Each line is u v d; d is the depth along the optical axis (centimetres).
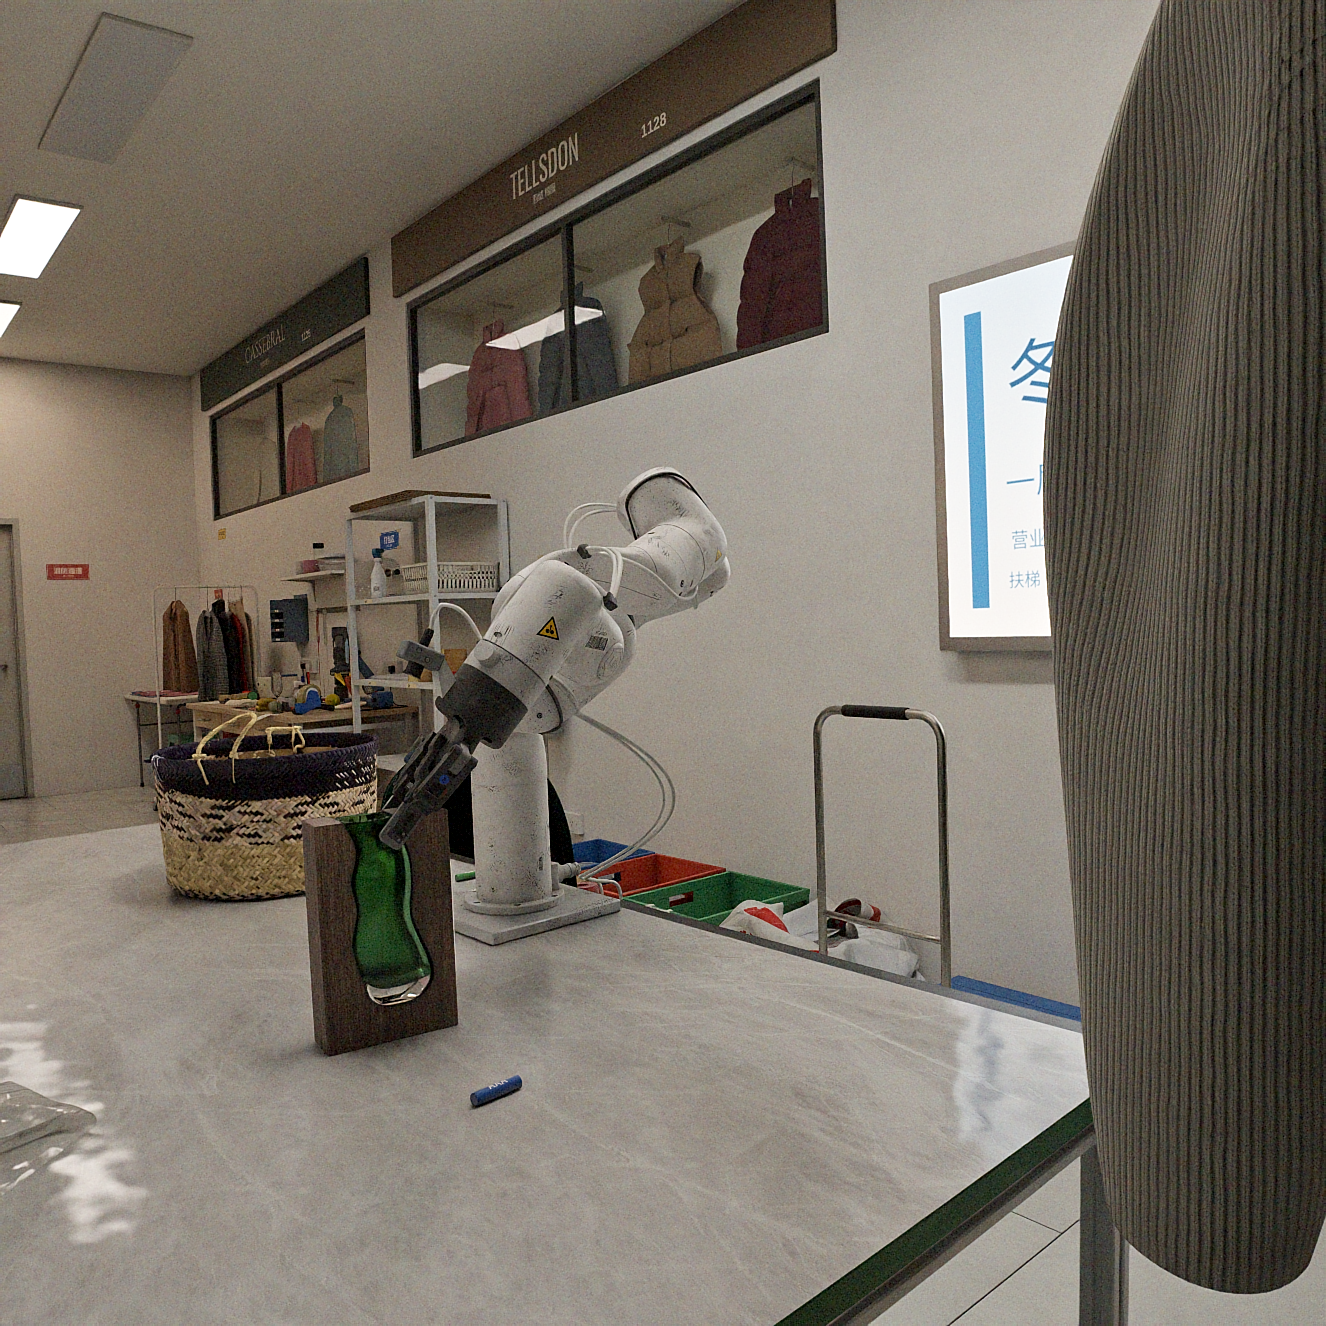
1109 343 36.4
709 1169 68.0
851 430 327.5
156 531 825.2
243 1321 53.5
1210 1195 32.8
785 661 354.4
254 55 372.6
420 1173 68.6
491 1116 76.5
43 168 452.8
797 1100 77.4
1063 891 280.3
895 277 311.4
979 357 283.3
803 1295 54.6
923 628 310.9
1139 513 35.5
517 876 126.4
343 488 620.4
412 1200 65.2
